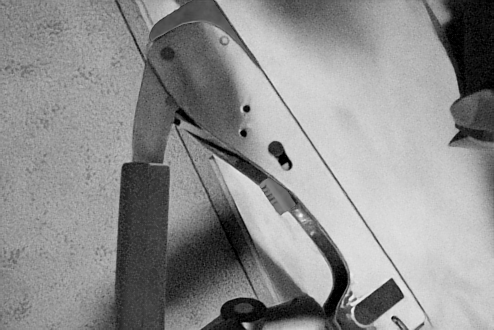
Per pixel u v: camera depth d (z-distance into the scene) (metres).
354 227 0.340
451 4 0.178
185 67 0.339
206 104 0.338
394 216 0.313
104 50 0.475
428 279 0.318
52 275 0.501
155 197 0.325
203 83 0.339
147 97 0.335
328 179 0.342
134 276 0.314
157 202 0.324
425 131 0.255
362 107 0.285
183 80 0.338
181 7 0.345
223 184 0.549
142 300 0.313
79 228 0.501
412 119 0.258
